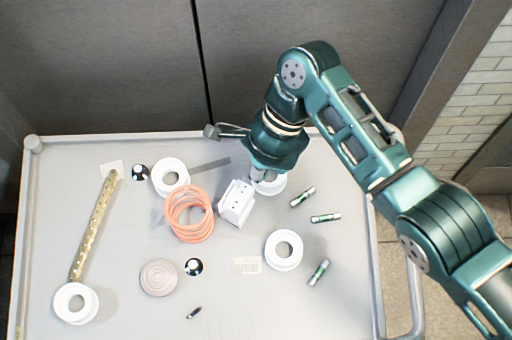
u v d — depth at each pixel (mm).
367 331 1111
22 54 1107
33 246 1163
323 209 1183
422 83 1146
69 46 1088
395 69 1206
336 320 1118
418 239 718
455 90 1145
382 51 1140
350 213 1181
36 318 1121
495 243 719
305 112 853
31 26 1026
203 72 1249
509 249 710
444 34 1012
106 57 1127
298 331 1112
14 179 1554
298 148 914
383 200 771
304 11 1012
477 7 897
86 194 1195
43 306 1128
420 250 722
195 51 1118
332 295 1132
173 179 1204
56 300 1087
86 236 1149
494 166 1678
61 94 1256
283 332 1112
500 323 675
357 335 1109
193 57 1137
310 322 1117
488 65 1085
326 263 1137
